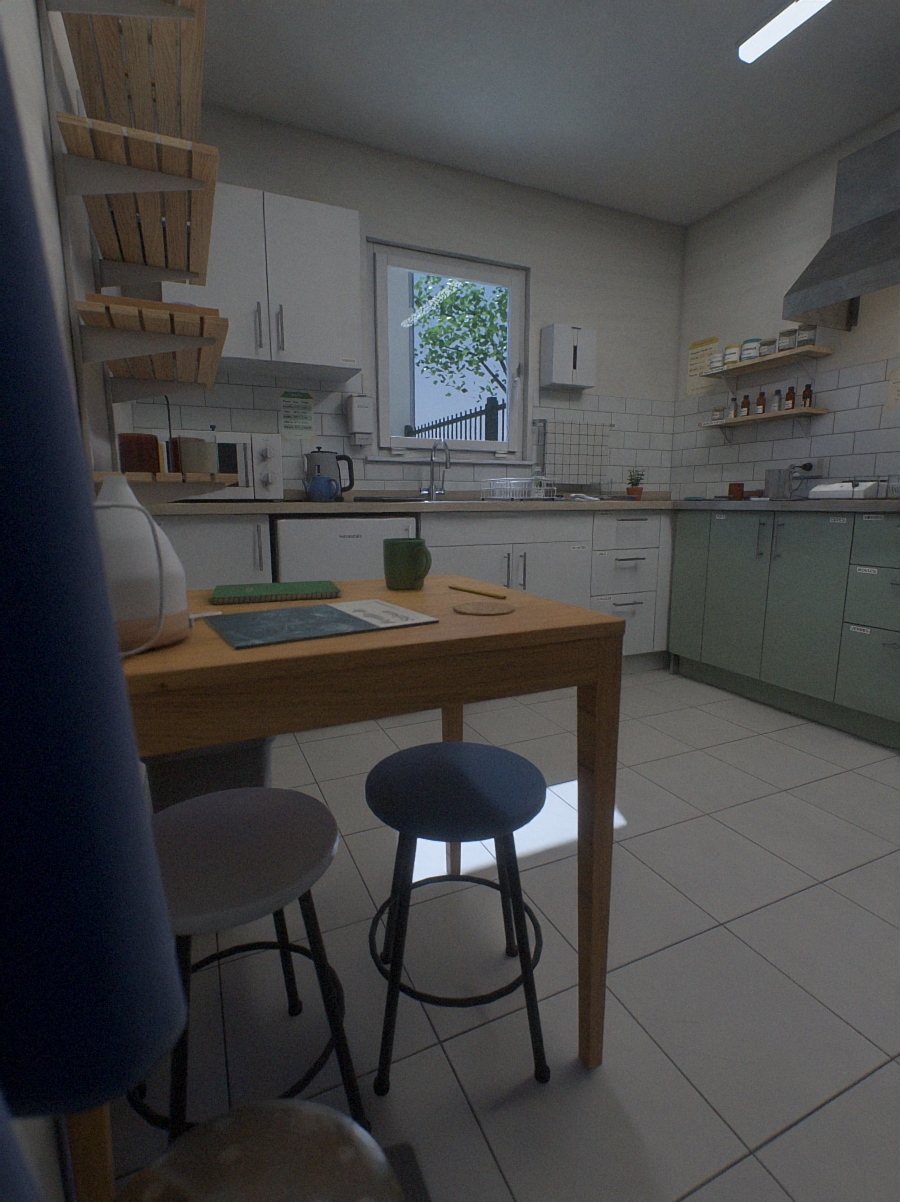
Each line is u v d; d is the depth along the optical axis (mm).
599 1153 806
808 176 2735
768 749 2109
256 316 2250
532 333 3089
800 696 2421
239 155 2407
